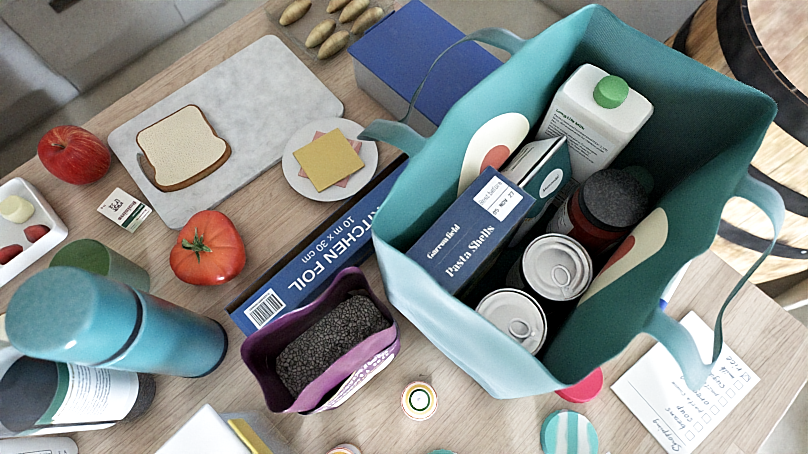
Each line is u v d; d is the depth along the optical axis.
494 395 0.512
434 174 0.410
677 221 0.397
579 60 0.508
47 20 1.495
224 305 0.578
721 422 0.526
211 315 0.574
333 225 0.554
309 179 0.632
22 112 1.694
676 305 0.575
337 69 0.711
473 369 0.462
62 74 1.720
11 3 1.396
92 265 0.598
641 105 0.458
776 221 0.369
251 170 0.637
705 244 0.362
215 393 0.540
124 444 0.521
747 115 0.418
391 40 0.629
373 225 0.367
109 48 1.764
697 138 0.478
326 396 0.422
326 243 0.545
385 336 0.386
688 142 0.490
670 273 0.347
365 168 0.633
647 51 0.431
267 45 0.717
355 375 0.431
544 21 1.920
